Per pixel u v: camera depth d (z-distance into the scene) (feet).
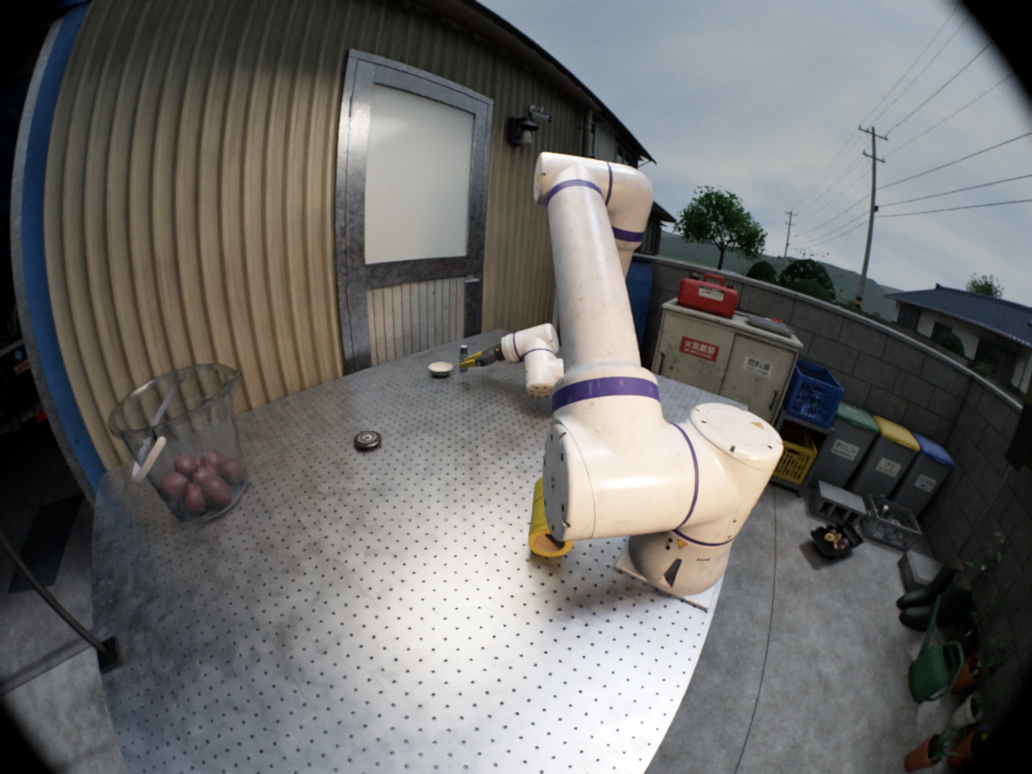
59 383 1.258
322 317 3.743
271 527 1.762
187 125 1.515
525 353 3.479
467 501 2.233
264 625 1.171
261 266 2.879
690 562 1.492
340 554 1.701
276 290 3.111
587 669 1.214
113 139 0.916
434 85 3.508
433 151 4.096
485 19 3.023
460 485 2.373
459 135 4.320
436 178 4.349
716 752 1.731
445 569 1.719
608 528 1.244
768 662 2.575
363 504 2.096
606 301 1.549
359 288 3.998
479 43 3.646
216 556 1.437
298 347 3.539
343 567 1.624
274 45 1.702
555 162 1.907
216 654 0.918
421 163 4.033
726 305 5.612
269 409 3.053
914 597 2.194
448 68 3.557
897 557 3.306
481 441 2.893
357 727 0.855
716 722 2.069
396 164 3.734
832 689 1.846
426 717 0.964
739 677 2.512
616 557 1.844
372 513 2.036
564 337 1.641
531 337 3.487
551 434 1.494
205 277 2.351
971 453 2.525
